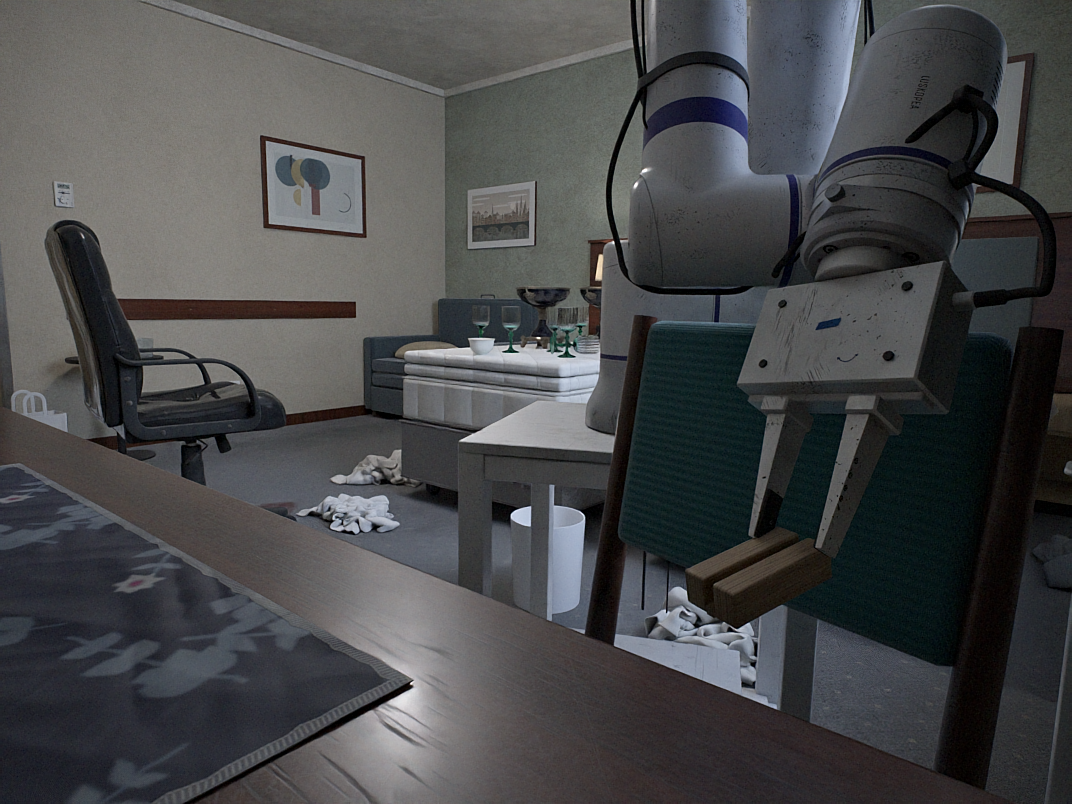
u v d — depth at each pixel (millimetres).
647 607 1980
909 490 546
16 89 3442
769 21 840
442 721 180
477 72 5077
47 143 3562
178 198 4078
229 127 4266
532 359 2625
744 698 192
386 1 3896
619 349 1016
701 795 154
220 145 4234
